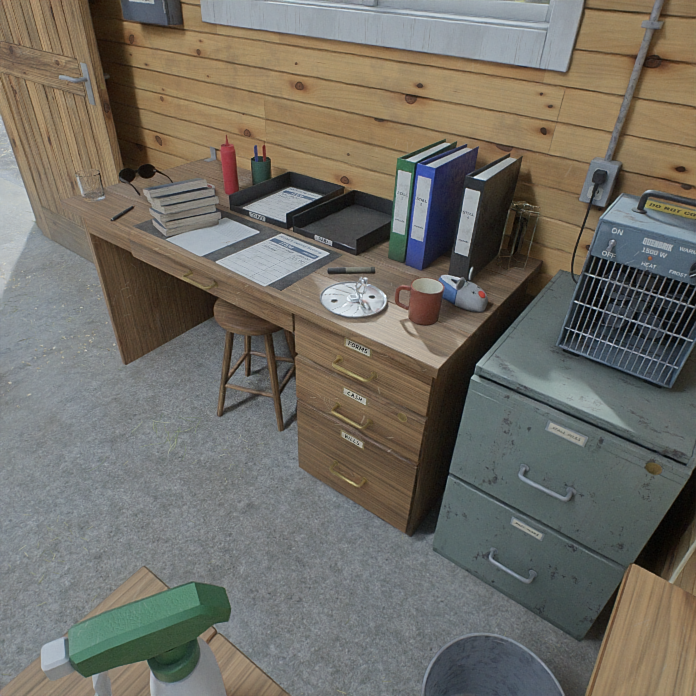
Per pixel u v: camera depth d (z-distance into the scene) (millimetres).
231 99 2049
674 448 1004
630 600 538
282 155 2030
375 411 1398
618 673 481
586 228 1495
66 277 2881
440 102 1568
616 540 1162
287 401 2152
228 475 1836
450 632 1435
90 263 3019
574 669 1371
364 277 1343
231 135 2140
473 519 1416
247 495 1771
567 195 1477
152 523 1670
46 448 1900
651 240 1004
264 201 1876
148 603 323
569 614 1367
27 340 2411
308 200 1901
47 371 2242
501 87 1446
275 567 1567
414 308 1271
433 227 1473
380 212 1844
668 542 1388
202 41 1998
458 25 1419
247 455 1912
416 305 1261
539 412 1123
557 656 1395
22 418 2015
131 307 2200
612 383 1155
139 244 1709
